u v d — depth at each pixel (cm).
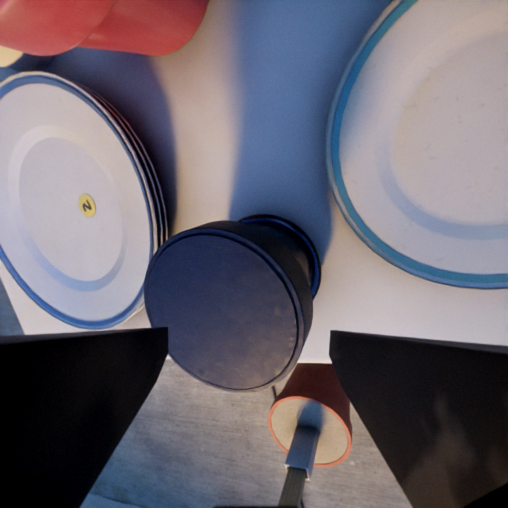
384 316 22.2
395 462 7.0
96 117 23.1
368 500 120.4
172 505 174.3
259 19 19.7
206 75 22.0
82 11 12.9
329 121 18.2
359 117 17.7
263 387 15.9
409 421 6.6
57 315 32.2
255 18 19.7
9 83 25.3
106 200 26.6
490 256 17.2
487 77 15.5
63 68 26.6
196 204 25.5
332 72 19.0
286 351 14.6
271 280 13.8
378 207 18.8
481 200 17.1
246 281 14.3
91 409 6.5
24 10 11.9
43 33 13.3
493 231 17.1
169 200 26.4
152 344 9.2
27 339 5.2
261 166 22.4
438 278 18.4
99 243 28.5
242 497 148.9
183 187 25.5
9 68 26.2
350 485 121.6
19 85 25.0
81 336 6.0
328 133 18.4
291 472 69.7
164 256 15.8
